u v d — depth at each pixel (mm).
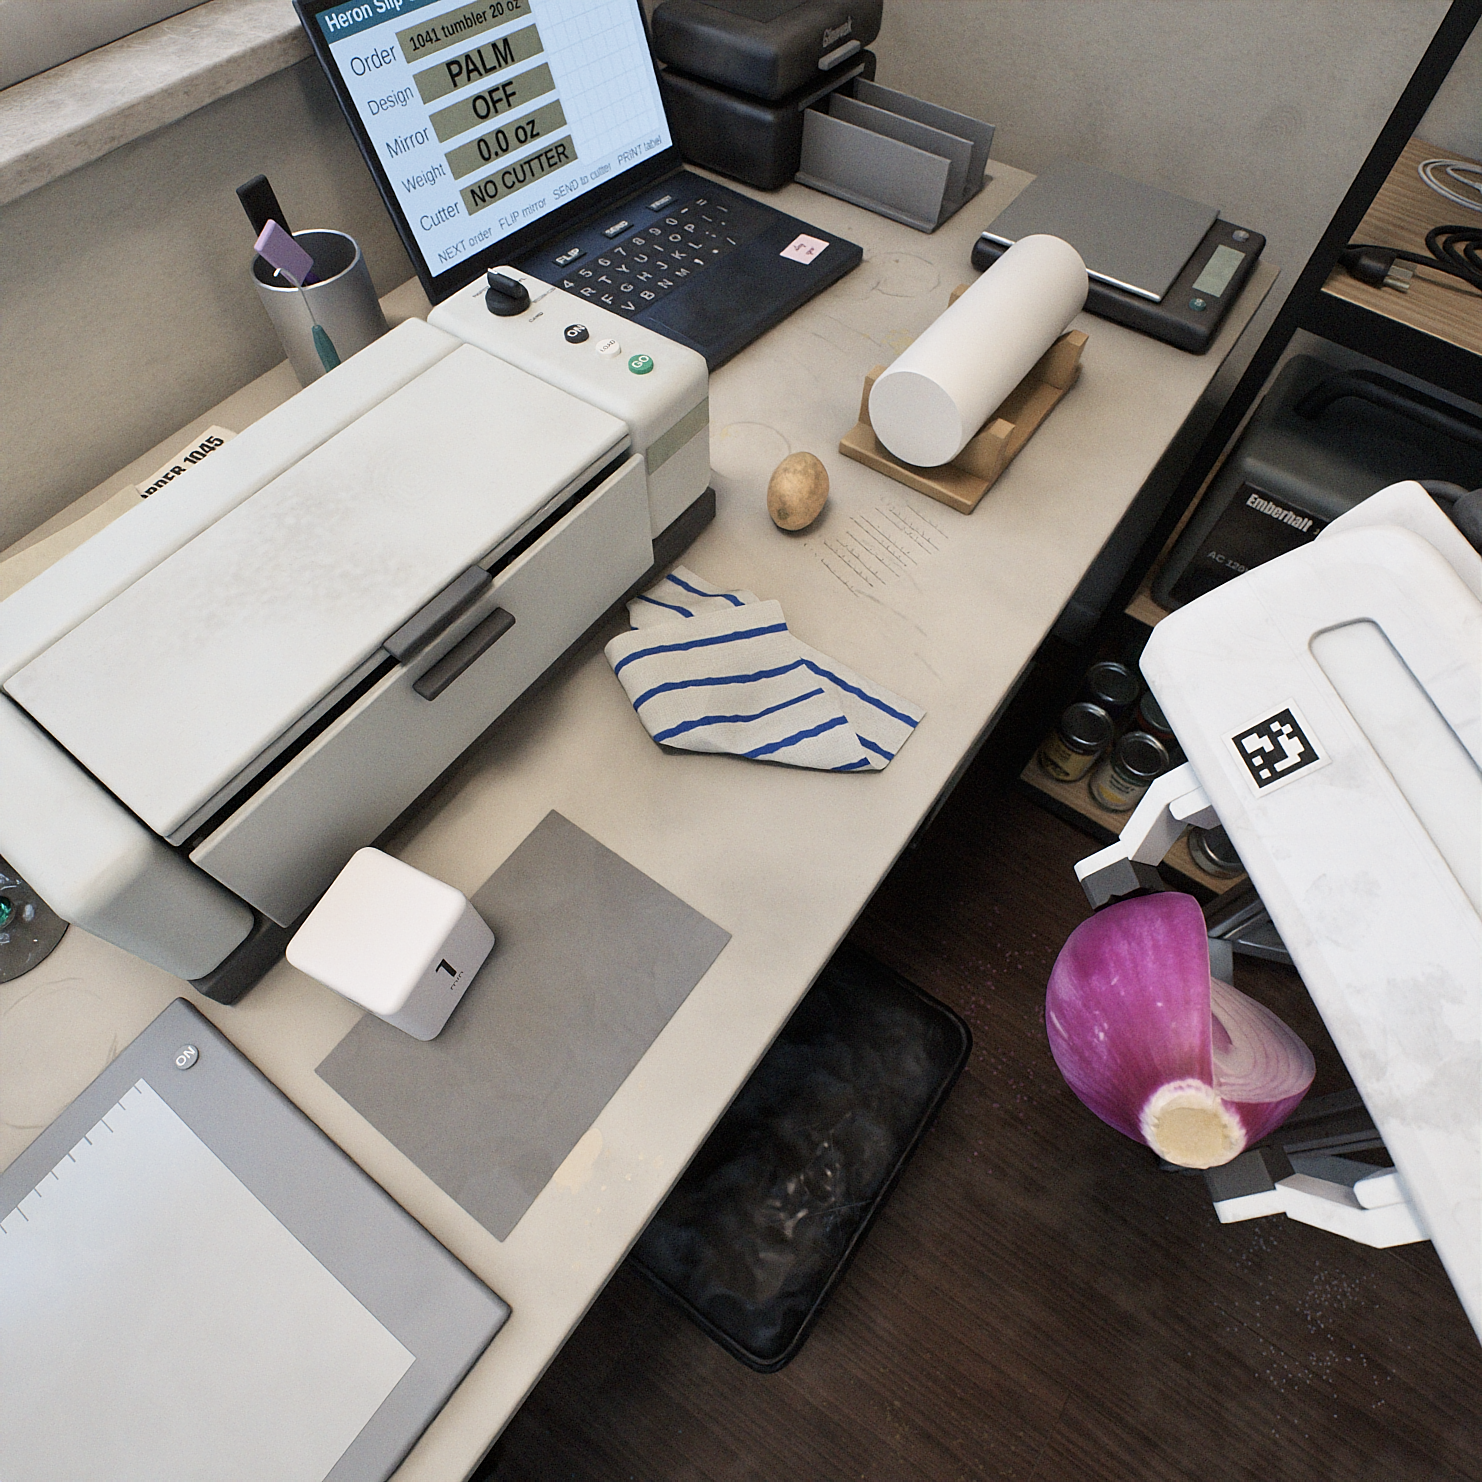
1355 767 197
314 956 377
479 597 413
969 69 946
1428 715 190
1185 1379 957
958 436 557
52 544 582
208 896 373
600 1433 928
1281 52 772
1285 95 794
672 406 476
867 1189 656
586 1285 371
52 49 527
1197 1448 923
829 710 503
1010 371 576
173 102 523
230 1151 386
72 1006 426
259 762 356
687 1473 911
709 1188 654
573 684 529
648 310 694
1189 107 849
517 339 486
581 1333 977
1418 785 189
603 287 709
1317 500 741
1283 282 913
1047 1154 1081
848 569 579
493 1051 419
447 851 473
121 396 614
